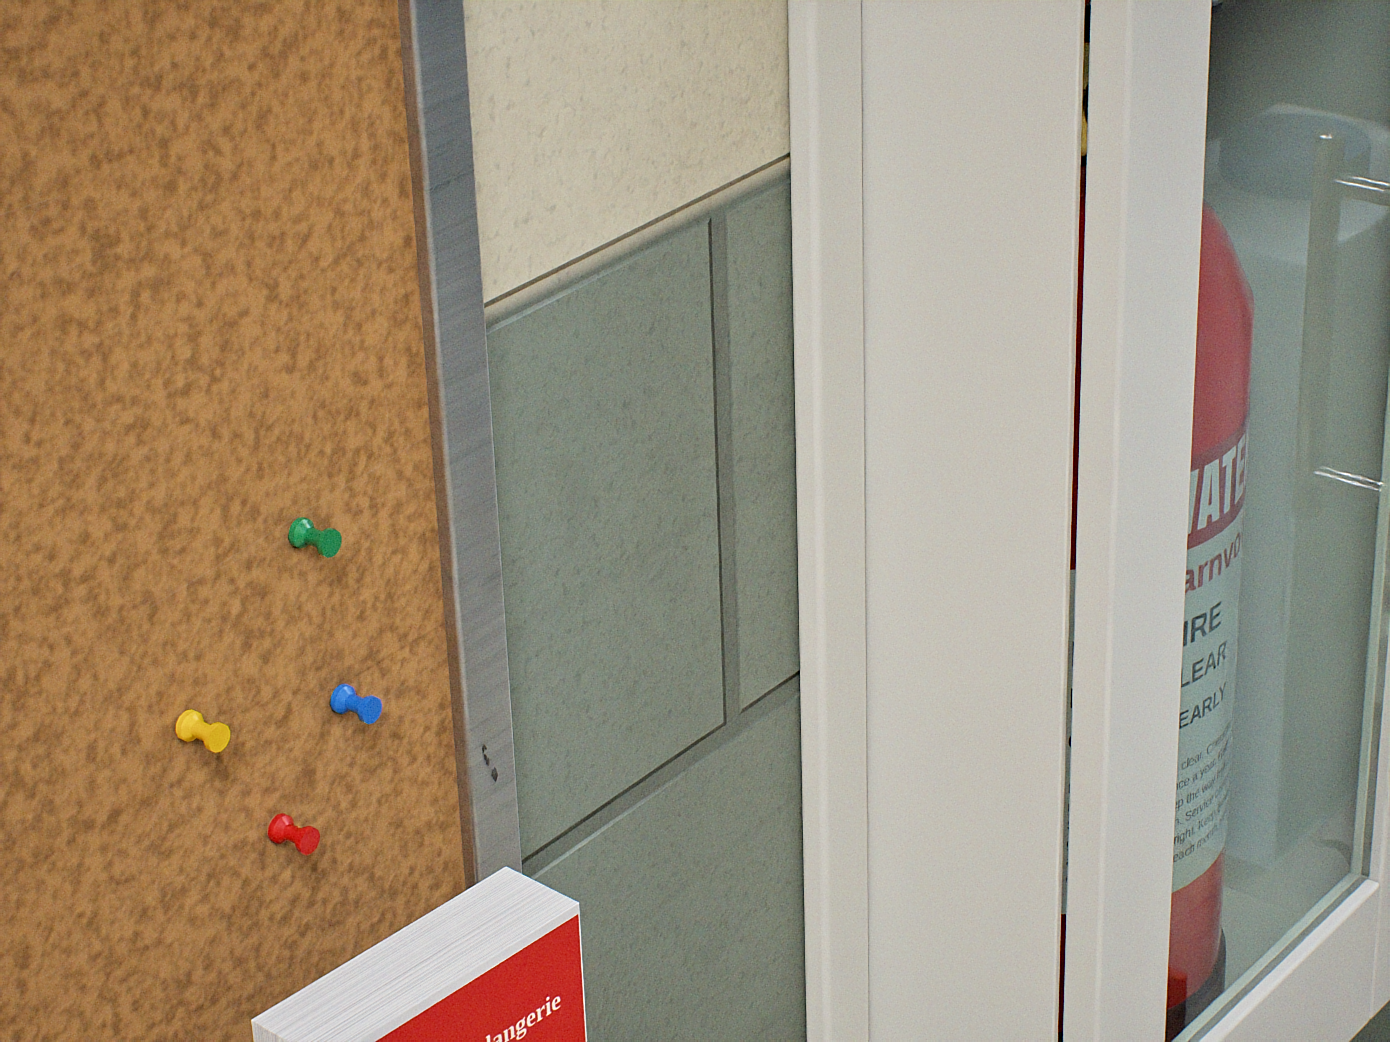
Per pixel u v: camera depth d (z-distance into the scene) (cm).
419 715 97.8
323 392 90.4
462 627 97.4
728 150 105.0
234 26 83.8
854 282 110.8
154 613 87.3
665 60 101.0
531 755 105.1
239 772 91.9
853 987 124.0
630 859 111.5
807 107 106.2
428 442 94.7
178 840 90.5
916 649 116.7
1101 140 103.1
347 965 91.7
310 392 90.0
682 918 115.2
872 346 112.4
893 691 118.3
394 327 92.1
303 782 94.3
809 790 118.8
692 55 102.1
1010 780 116.3
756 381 109.9
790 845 119.9
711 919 116.8
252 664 91.1
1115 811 114.9
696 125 103.2
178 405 85.9
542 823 106.7
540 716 105.0
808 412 111.5
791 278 109.9
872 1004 125.6
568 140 98.2
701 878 115.5
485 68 94.2
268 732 92.4
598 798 108.9
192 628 88.7
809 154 106.9
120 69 81.0
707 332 106.8
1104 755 113.3
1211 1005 128.1
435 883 100.8
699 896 115.7
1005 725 115.4
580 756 107.4
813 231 108.2
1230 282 112.4
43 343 81.4
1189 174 106.5
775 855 119.2
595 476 103.9
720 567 111.1
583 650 105.9
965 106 105.8
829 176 107.8
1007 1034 121.5
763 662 115.0
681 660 110.7
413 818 99.0
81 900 88.0
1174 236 106.9
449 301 92.8
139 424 84.9
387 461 93.5
